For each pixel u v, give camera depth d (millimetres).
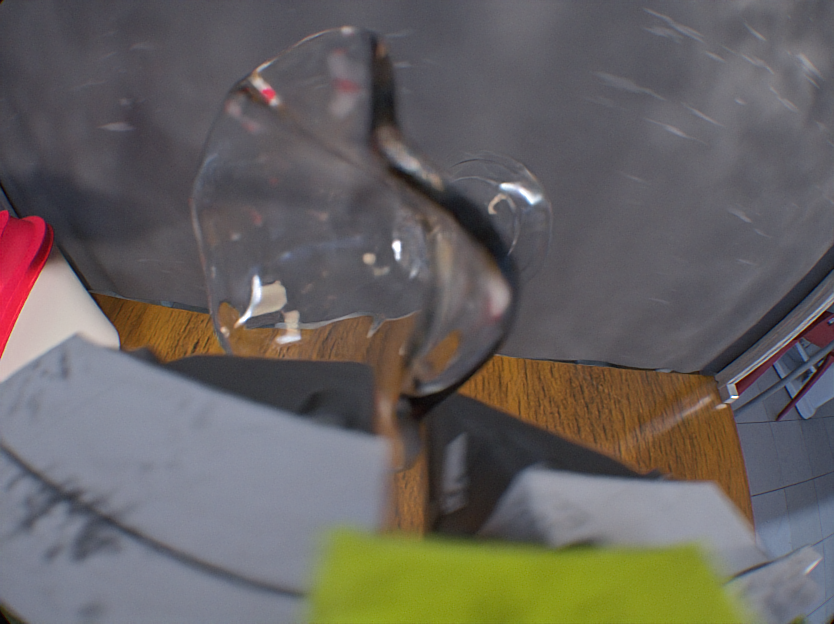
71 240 281
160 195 236
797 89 116
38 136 173
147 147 200
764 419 1142
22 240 175
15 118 157
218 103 177
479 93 167
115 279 323
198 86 165
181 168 211
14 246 168
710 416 341
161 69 152
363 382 76
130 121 182
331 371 77
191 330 339
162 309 349
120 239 276
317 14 138
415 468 289
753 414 1156
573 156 191
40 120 162
